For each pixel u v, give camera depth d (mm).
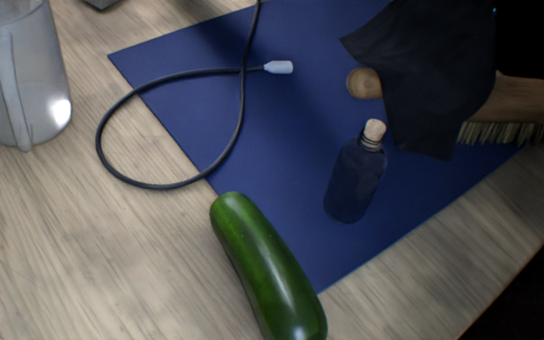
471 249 427
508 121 471
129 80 572
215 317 404
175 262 437
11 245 451
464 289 403
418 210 454
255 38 613
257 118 531
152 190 484
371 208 458
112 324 404
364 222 449
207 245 446
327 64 582
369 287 412
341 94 551
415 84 467
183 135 520
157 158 507
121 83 574
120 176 488
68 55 607
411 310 396
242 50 599
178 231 455
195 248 444
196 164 497
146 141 521
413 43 479
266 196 471
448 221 448
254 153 503
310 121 527
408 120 465
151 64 587
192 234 453
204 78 570
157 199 477
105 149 516
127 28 636
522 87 477
